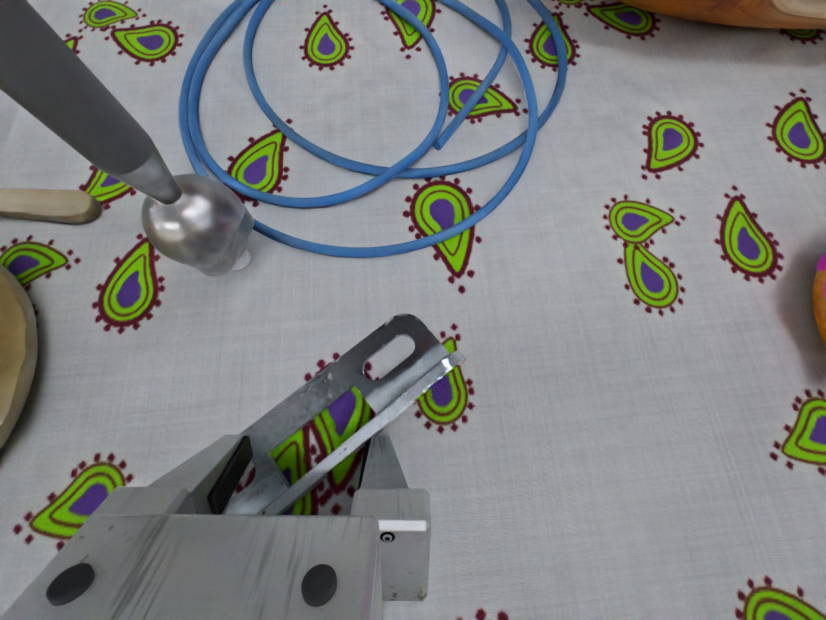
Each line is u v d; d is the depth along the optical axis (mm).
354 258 167
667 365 153
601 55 210
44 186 178
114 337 154
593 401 148
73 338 154
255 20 211
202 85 200
